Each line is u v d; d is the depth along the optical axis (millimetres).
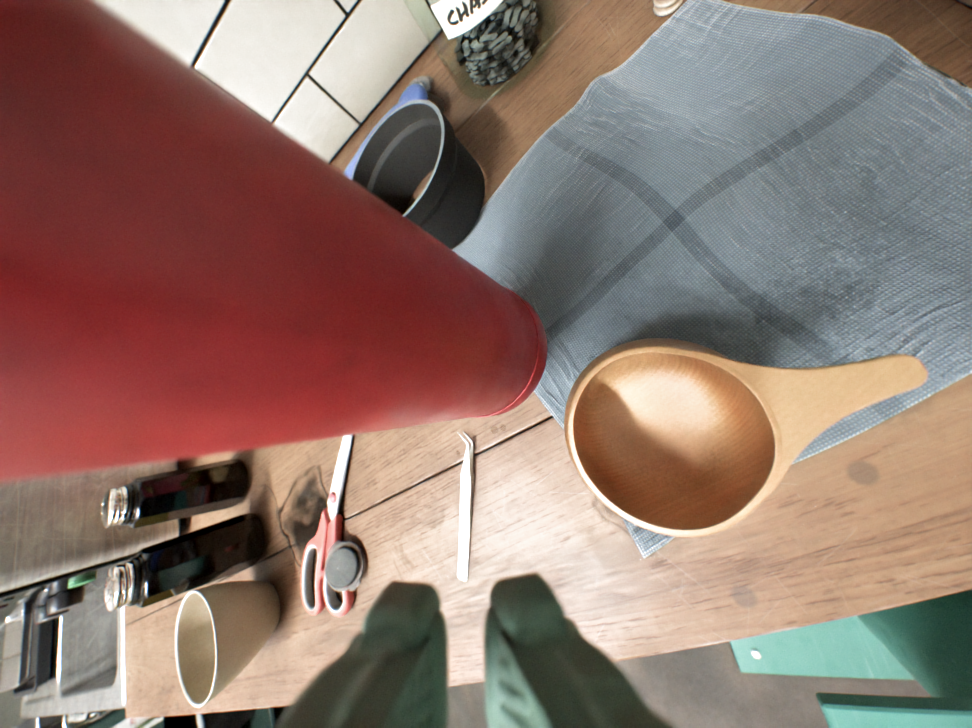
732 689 761
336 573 274
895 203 149
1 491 343
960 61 144
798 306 162
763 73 185
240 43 286
